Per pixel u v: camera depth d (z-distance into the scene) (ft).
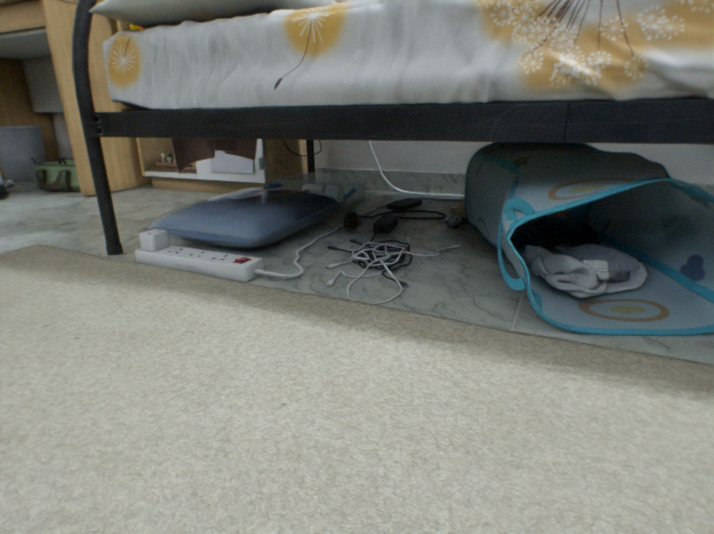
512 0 1.990
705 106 1.748
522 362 1.910
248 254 3.507
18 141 7.380
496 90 2.041
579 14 1.888
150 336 2.201
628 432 1.499
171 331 2.249
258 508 1.235
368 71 2.258
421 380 1.806
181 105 2.884
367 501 1.248
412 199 5.269
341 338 2.150
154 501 1.263
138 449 1.461
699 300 2.543
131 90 3.077
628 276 2.648
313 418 1.594
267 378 1.838
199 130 2.821
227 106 2.716
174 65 2.886
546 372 1.839
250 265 2.920
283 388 1.770
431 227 4.218
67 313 2.475
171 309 2.503
